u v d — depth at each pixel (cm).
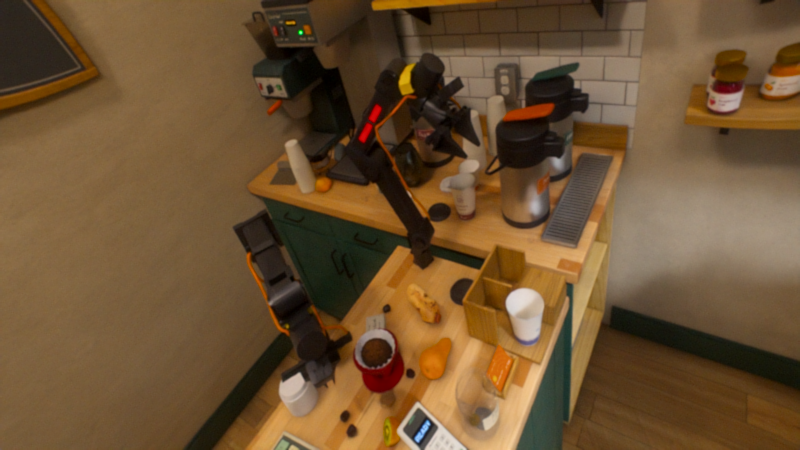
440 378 108.2
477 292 112.6
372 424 103.9
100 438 172.2
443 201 160.6
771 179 136.5
